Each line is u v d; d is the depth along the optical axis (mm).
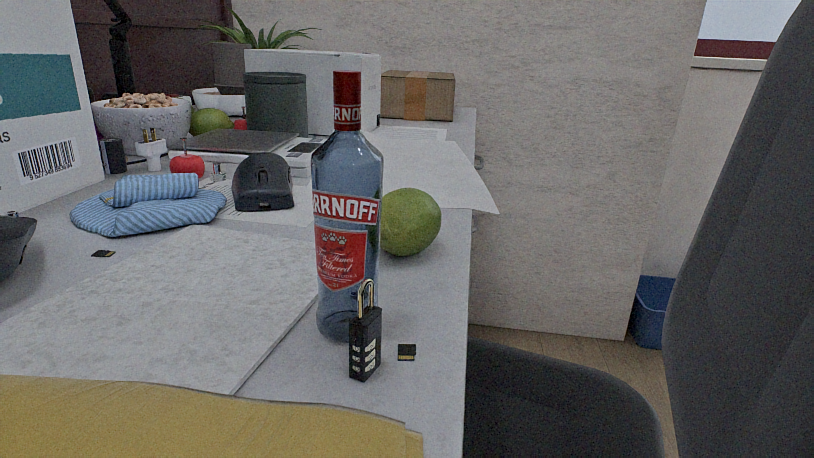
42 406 180
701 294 501
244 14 1378
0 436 163
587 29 1265
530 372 689
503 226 1496
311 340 285
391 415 231
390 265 384
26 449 165
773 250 369
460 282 362
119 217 405
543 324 1600
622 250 1469
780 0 1606
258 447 201
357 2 1323
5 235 306
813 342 277
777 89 445
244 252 386
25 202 465
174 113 671
